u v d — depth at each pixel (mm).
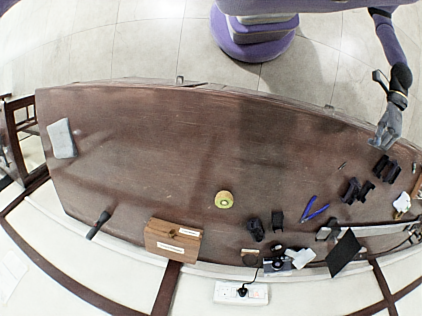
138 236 669
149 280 584
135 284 549
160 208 575
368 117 1107
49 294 330
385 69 898
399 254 623
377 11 244
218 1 304
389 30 232
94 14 991
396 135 247
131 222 634
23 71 1235
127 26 1049
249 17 562
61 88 432
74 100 446
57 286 387
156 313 438
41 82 1292
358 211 497
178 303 513
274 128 421
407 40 680
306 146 428
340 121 389
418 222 469
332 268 441
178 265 661
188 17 1004
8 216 526
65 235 641
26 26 950
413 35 615
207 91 408
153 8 981
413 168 385
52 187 917
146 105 433
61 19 983
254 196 509
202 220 574
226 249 630
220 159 472
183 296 546
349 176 446
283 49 905
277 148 441
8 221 499
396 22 646
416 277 370
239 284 581
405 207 394
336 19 843
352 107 1105
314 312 460
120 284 527
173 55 1133
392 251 612
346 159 426
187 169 497
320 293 547
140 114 445
